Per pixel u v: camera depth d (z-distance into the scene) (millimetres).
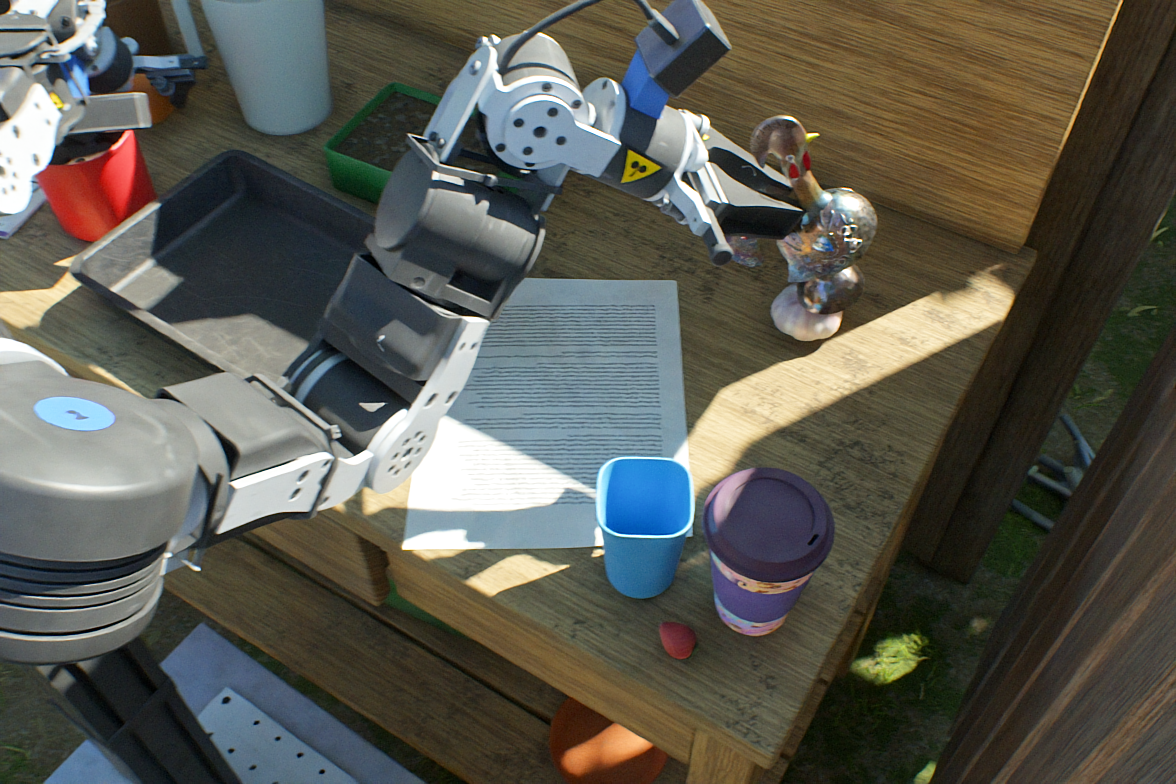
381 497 857
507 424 899
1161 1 996
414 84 1190
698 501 854
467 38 1213
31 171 818
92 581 451
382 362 637
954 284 999
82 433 451
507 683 1350
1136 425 1043
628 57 1108
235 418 544
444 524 841
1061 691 752
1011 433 1487
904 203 1048
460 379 668
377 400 651
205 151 1121
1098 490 1104
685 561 821
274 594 1427
